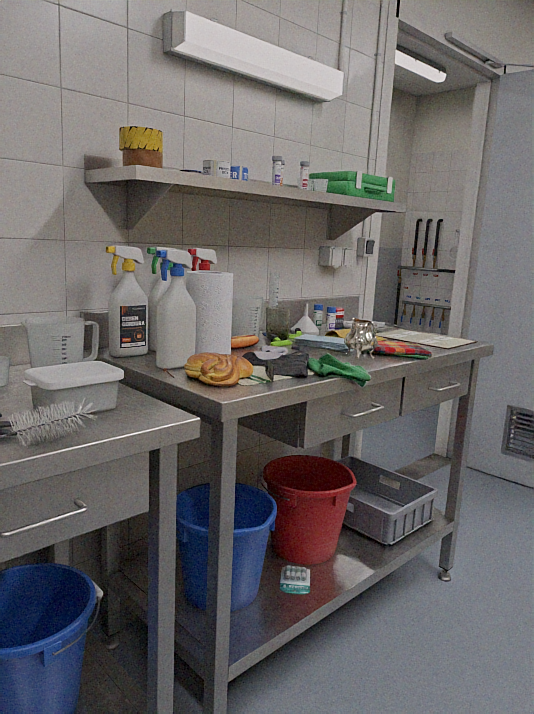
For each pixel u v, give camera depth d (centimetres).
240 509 161.9
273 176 161.4
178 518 140.5
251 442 200.7
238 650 131.4
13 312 134.3
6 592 124.1
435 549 226.2
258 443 203.4
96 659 133.2
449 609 189.1
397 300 554.0
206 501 160.8
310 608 147.7
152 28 146.1
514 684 157.8
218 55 152.3
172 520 106.6
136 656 161.2
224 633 123.0
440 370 171.6
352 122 208.1
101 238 146.6
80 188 140.3
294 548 166.5
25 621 126.8
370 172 218.3
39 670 105.4
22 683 104.5
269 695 149.8
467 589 200.7
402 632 176.7
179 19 143.0
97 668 130.3
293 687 152.9
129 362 135.1
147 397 114.1
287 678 155.9
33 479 82.4
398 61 396.2
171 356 129.1
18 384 118.7
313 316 199.6
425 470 304.9
